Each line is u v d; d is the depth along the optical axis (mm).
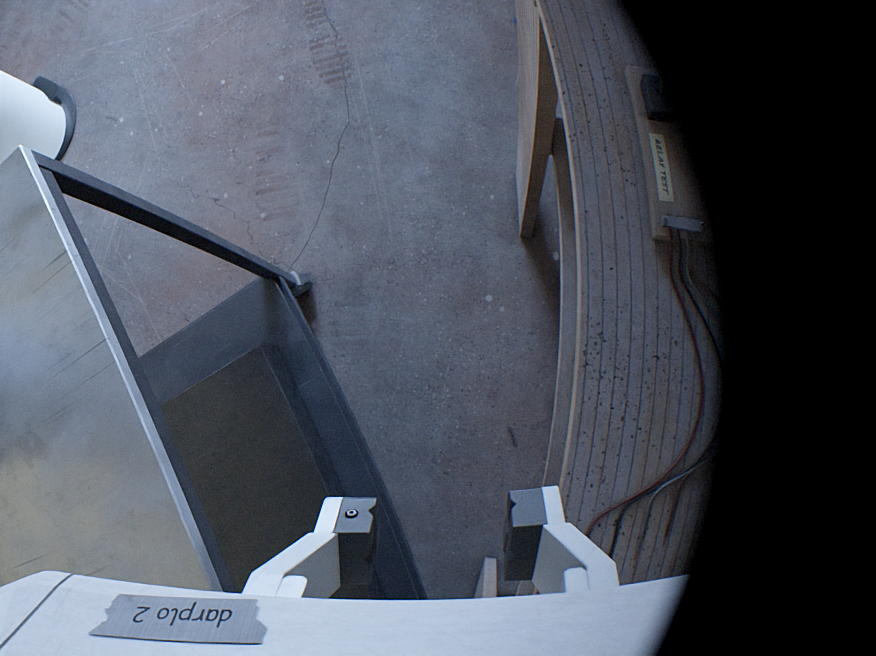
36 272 572
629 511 243
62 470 539
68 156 1777
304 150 1294
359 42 1183
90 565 513
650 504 229
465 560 998
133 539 486
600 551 79
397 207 1146
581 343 280
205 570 442
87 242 1713
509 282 975
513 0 892
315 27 1259
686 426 215
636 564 232
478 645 72
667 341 230
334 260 1248
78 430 530
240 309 1171
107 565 501
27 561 561
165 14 1558
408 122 1118
